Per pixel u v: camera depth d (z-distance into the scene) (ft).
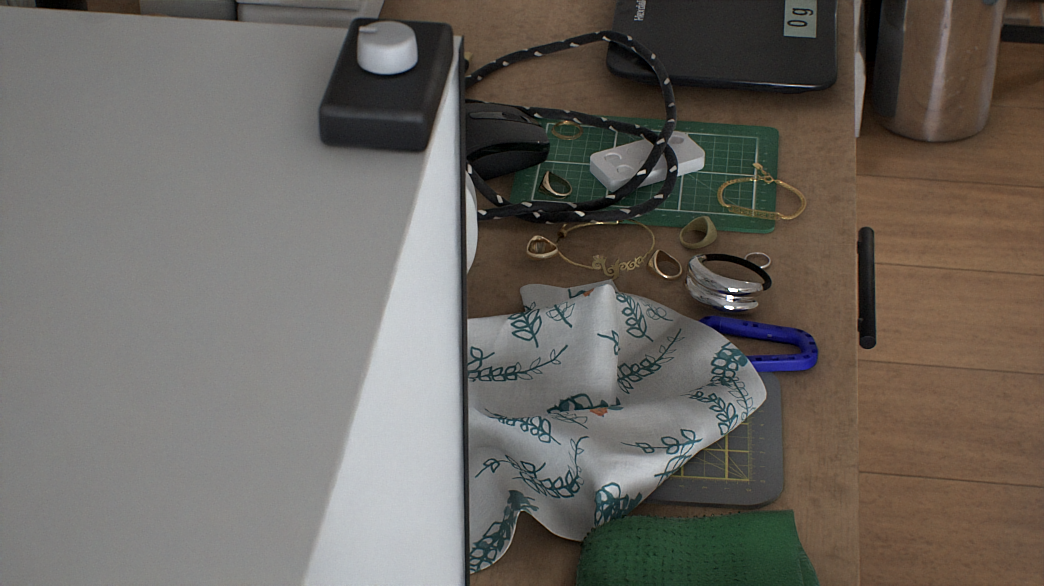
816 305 4.534
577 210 4.759
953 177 10.358
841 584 3.856
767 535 3.830
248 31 2.794
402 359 3.099
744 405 4.186
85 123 2.609
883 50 10.534
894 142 10.610
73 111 2.631
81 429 2.144
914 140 10.626
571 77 5.287
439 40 2.661
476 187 4.790
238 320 2.291
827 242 4.722
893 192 10.249
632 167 4.877
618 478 3.914
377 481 3.242
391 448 3.201
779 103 5.195
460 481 3.223
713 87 5.217
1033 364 9.184
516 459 4.087
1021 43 11.412
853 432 4.198
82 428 2.145
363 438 3.196
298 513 2.046
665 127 4.924
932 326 9.396
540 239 4.643
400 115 2.527
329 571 3.364
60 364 2.228
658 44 5.289
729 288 4.449
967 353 9.243
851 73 5.312
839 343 4.428
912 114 10.543
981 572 8.150
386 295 2.331
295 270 2.366
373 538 3.312
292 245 2.404
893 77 10.518
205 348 2.252
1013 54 11.318
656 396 4.259
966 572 8.150
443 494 3.242
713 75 5.170
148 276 2.355
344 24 5.228
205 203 2.471
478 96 5.211
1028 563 8.192
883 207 10.145
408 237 2.972
